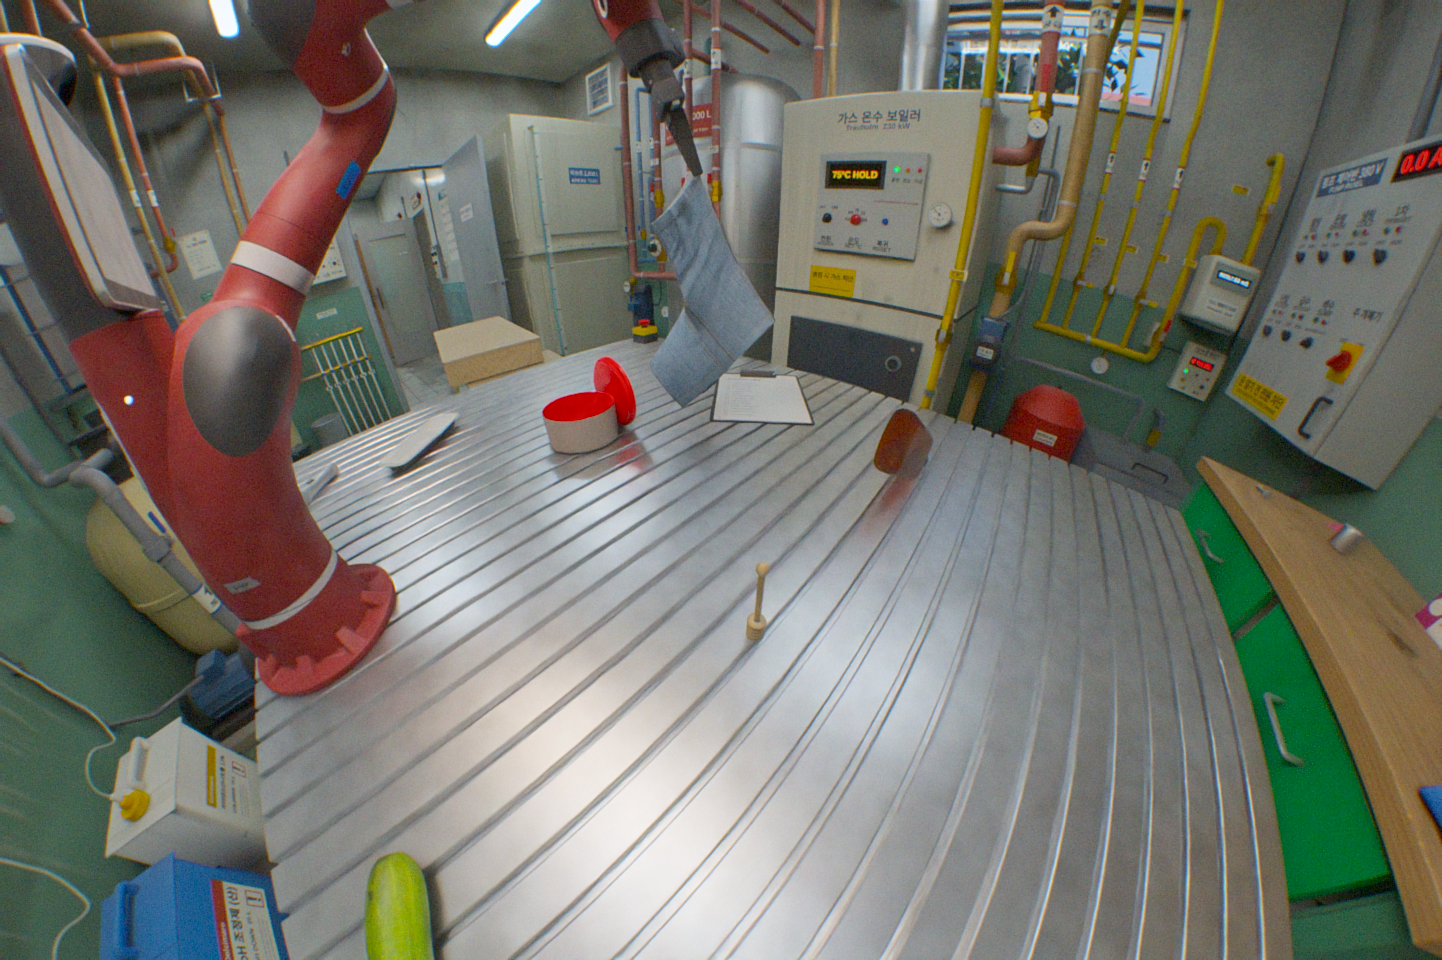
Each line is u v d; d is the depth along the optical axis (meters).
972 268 1.111
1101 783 0.219
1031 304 1.514
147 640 0.606
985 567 0.464
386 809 0.216
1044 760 0.249
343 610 0.330
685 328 0.657
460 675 0.330
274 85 1.095
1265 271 0.706
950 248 1.031
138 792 0.274
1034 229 0.896
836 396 0.918
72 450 0.469
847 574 0.450
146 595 0.557
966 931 0.165
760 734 0.299
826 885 0.201
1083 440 1.472
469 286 2.832
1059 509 0.546
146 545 0.479
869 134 0.983
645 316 2.858
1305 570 0.273
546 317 2.797
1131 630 0.341
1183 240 0.909
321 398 2.296
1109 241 1.134
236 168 1.158
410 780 0.240
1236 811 0.154
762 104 1.269
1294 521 0.369
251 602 0.238
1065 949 0.131
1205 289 0.851
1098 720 0.266
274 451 0.239
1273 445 0.666
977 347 1.073
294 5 0.131
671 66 0.422
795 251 1.392
